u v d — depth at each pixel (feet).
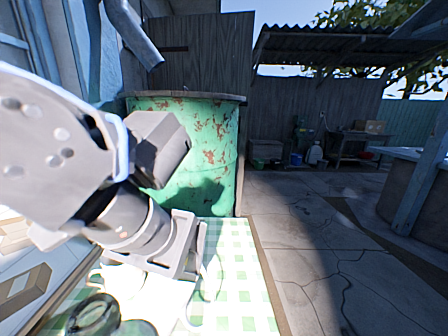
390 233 5.523
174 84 5.079
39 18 1.651
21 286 0.989
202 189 2.438
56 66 1.834
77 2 1.780
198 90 5.018
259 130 12.878
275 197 7.716
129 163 0.403
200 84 4.955
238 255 1.541
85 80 1.908
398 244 5.068
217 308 1.124
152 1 5.199
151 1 5.123
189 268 0.764
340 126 11.760
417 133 13.457
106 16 2.351
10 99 0.230
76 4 1.768
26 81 0.259
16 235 1.043
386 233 5.519
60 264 1.208
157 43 4.817
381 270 4.212
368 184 9.383
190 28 4.561
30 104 0.251
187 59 4.810
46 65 1.732
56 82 1.838
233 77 4.747
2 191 0.240
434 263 4.441
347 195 8.060
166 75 5.044
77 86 1.916
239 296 1.199
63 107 0.278
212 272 1.374
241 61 4.592
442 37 5.434
